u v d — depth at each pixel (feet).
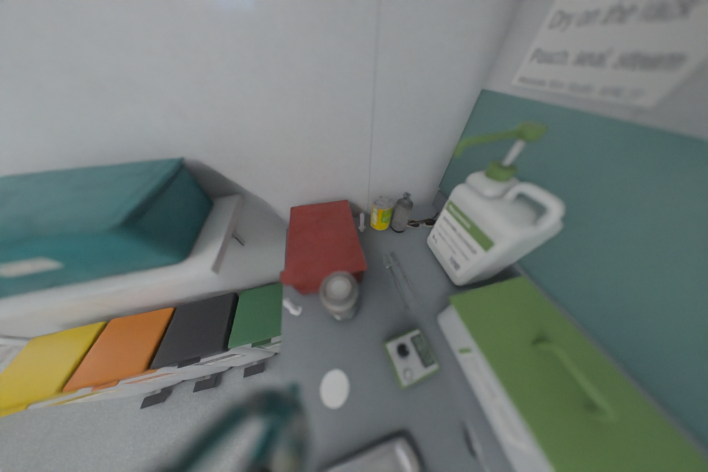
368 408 0.979
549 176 1.076
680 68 0.638
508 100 1.213
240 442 2.729
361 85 1.172
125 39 0.804
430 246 1.699
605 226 0.894
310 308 1.357
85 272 0.879
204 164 1.295
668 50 0.653
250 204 1.660
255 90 1.056
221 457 2.625
